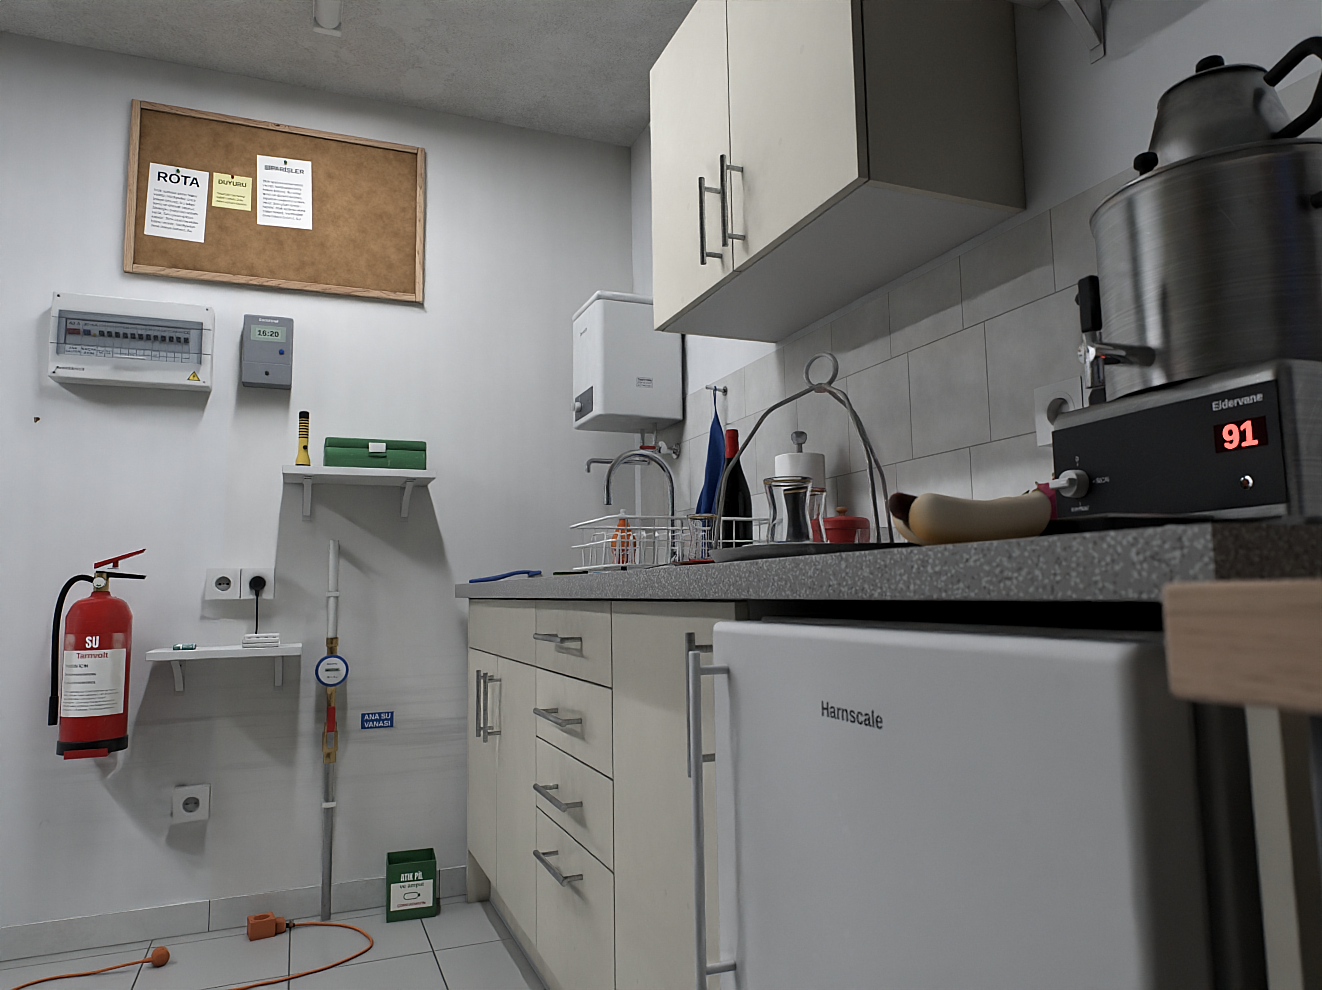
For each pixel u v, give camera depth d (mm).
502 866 2152
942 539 734
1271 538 477
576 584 1503
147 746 2379
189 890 2380
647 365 2552
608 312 2523
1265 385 719
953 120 1353
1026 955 557
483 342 2845
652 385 2550
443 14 2388
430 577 2705
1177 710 503
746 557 1026
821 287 1735
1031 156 1388
